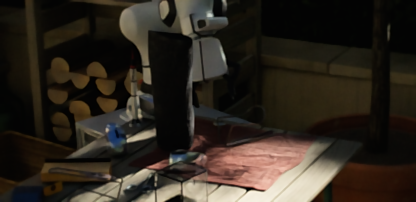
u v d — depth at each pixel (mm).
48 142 3582
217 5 2460
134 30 2685
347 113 3510
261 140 2255
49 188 1961
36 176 2071
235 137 2276
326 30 4058
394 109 3413
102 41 3797
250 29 3490
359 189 2852
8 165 3733
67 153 3536
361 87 3450
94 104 3594
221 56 2333
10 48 4216
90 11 3872
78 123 2890
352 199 2896
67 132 3688
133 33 2692
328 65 3460
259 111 3652
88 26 3889
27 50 4170
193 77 2338
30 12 3549
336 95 3509
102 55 3753
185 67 2119
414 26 3638
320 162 2123
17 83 4261
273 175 2054
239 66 2342
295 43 3718
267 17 4069
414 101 3365
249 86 3608
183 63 2112
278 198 1944
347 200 2909
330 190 2231
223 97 3563
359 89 3456
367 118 3266
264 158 2145
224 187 2002
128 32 2697
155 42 2110
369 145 3025
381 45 2916
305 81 3553
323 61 3476
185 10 2352
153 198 1954
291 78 3578
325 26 3918
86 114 3582
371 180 2828
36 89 3654
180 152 2065
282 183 2016
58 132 3710
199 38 2338
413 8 3660
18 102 4056
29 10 3548
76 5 3808
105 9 3841
